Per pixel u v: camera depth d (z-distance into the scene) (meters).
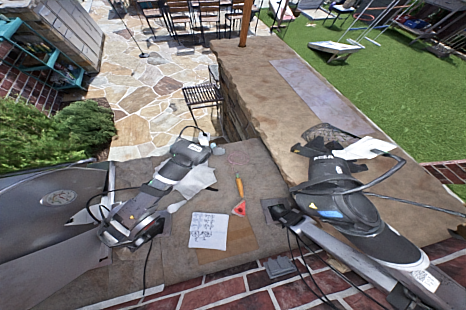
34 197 0.335
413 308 0.156
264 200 0.543
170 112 1.971
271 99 0.637
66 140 1.391
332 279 0.330
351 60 2.734
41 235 0.324
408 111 2.048
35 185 0.344
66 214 0.387
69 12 2.119
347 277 0.327
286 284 0.344
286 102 0.630
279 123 0.568
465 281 0.266
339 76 2.468
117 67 2.470
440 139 1.831
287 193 0.570
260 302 0.311
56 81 1.885
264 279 0.375
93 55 2.340
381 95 2.240
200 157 0.206
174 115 1.949
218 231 0.482
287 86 0.685
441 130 1.880
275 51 0.846
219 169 0.615
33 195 0.334
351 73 2.501
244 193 0.567
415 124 1.936
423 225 0.395
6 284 0.262
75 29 2.118
